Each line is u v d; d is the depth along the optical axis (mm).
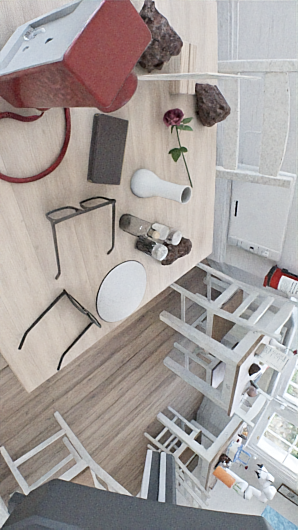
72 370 1839
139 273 722
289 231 1861
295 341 2809
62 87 268
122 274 678
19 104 375
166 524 100
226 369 2033
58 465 1866
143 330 2267
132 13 247
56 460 2072
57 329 618
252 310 3043
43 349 610
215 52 650
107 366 2096
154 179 589
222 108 645
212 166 810
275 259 1947
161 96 587
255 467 3667
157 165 654
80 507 102
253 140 1750
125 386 2382
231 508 3476
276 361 1936
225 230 2227
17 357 568
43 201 490
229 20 1469
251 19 1404
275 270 1946
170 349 2724
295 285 1839
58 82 261
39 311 567
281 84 745
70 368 1818
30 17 363
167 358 2694
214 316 2022
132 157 594
